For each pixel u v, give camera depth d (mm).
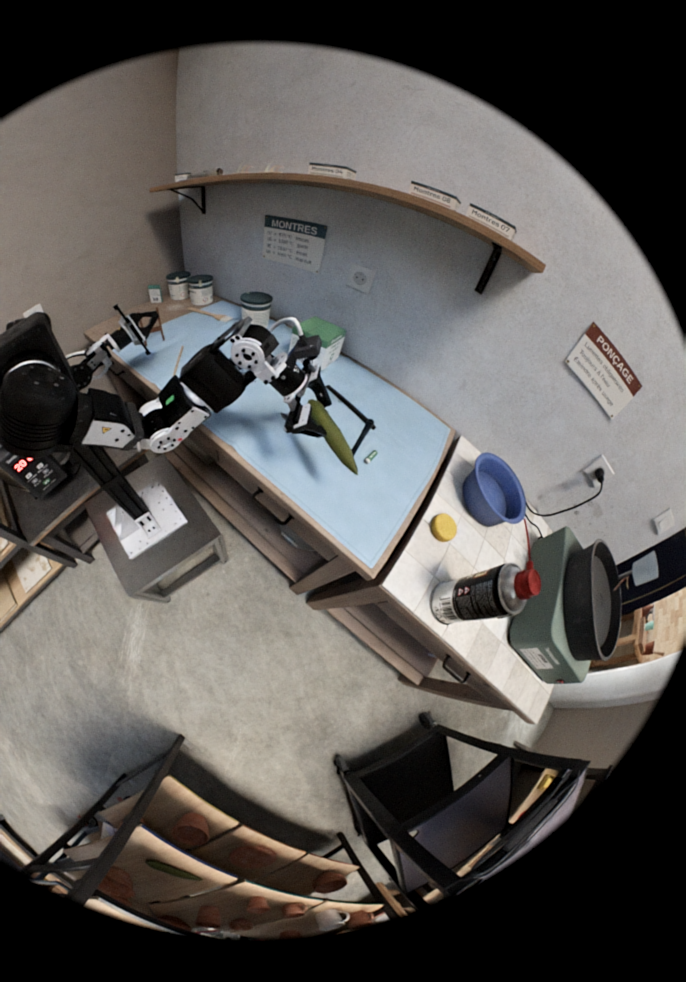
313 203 476
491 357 477
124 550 864
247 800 710
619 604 190
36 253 491
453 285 426
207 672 1065
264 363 358
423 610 454
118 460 985
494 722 809
